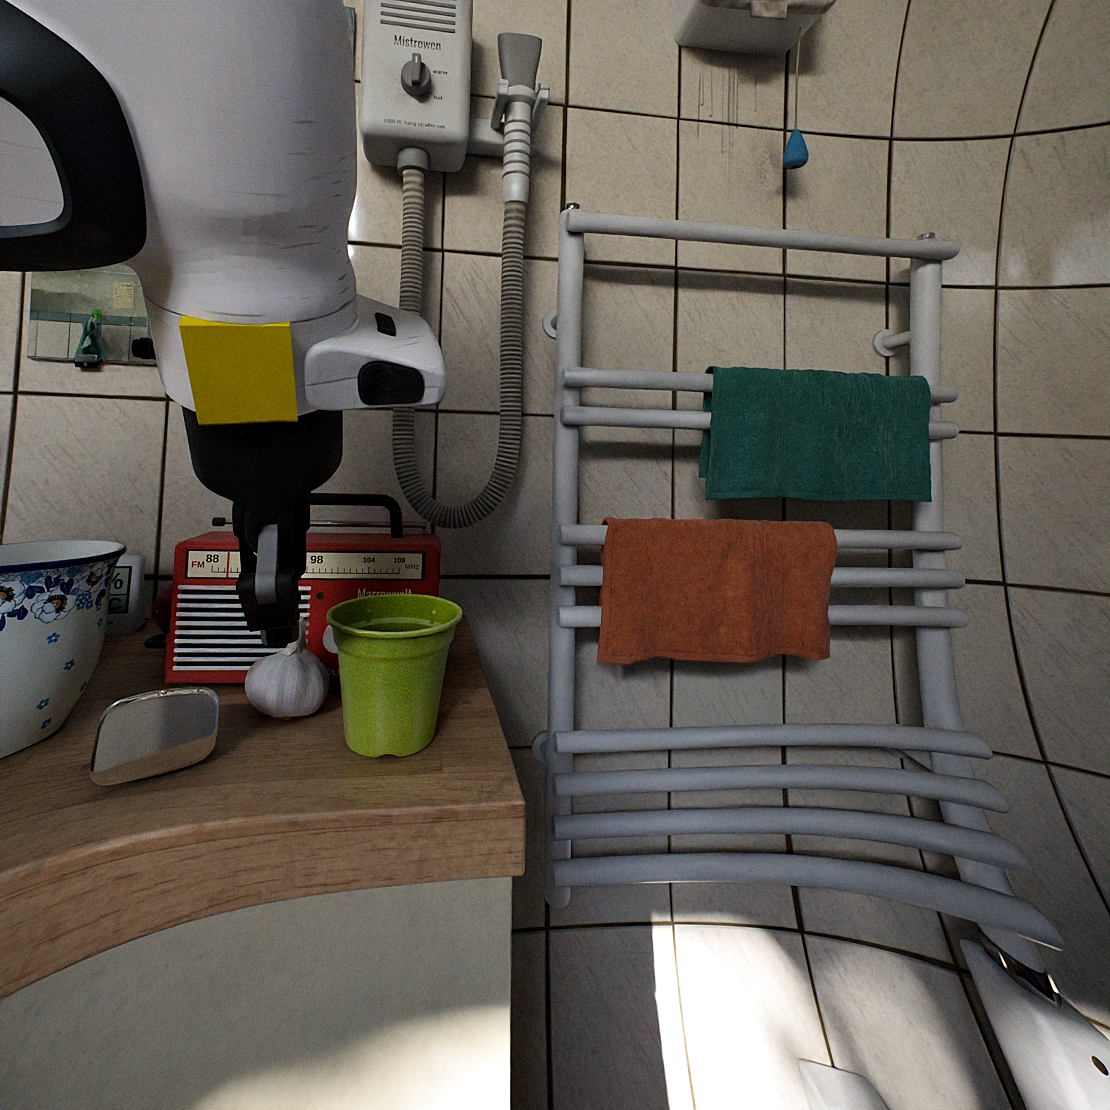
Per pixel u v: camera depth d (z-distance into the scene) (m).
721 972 0.725
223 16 0.173
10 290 0.657
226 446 0.263
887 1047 0.745
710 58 0.789
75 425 0.658
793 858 0.654
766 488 0.649
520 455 0.725
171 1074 0.328
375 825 0.315
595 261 0.754
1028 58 0.845
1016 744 0.791
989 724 0.789
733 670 0.748
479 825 0.323
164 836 0.302
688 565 0.638
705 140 0.782
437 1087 0.343
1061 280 0.839
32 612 0.371
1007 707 0.794
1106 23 0.854
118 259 0.206
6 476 0.647
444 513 0.643
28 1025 0.322
